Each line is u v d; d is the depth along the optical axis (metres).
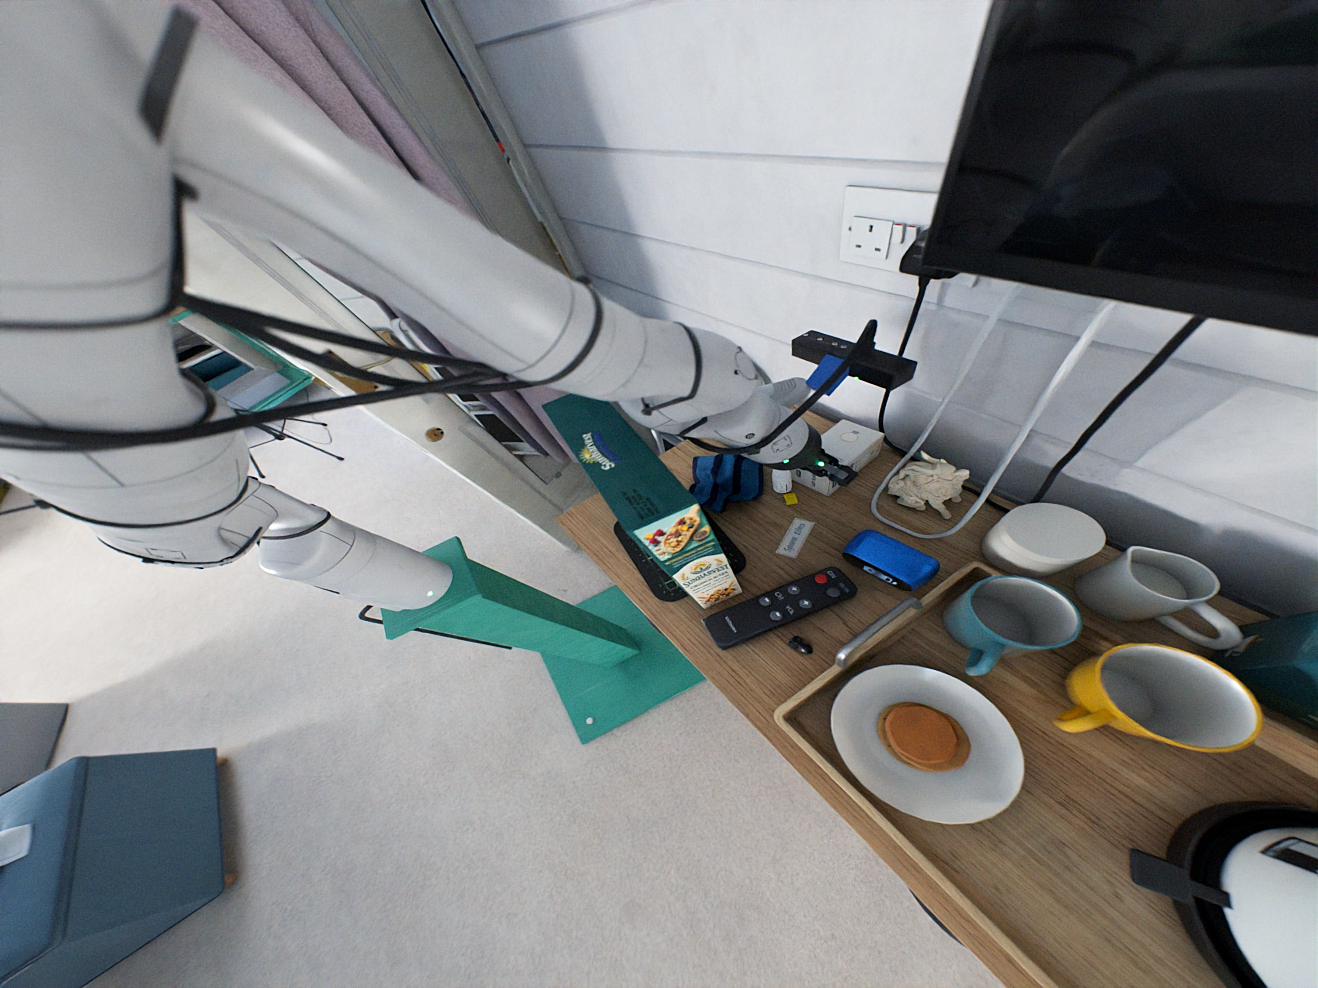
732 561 0.577
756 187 0.491
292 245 0.170
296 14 0.497
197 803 1.221
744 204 0.521
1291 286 0.180
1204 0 0.146
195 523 0.292
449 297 0.185
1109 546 0.487
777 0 0.343
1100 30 0.165
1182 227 0.189
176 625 1.821
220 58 0.121
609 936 0.939
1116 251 0.210
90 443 0.152
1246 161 0.164
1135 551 0.412
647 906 0.955
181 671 1.662
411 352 0.216
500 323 0.195
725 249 0.605
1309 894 0.261
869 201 0.407
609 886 0.990
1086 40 0.169
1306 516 0.356
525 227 0.921
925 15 0.291
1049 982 0.296
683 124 0.495
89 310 0.110
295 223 0.158
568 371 0.227
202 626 1.783
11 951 0.840
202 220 0.569
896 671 0.442
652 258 0.754
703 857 0.984
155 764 1.221
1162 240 0.196
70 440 0.148
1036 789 0.375
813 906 0.898
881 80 0.335
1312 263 0.171
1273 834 0.306
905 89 0.329
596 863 1.021
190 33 0.112
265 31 0.485
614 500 0.321
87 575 2.181
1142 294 0.216
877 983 0.817
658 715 1.188
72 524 2.524
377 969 0.992
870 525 0.568
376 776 1.257
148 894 1.011
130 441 0.161
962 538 0.530
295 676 1.531
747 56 0.391
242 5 0.467
